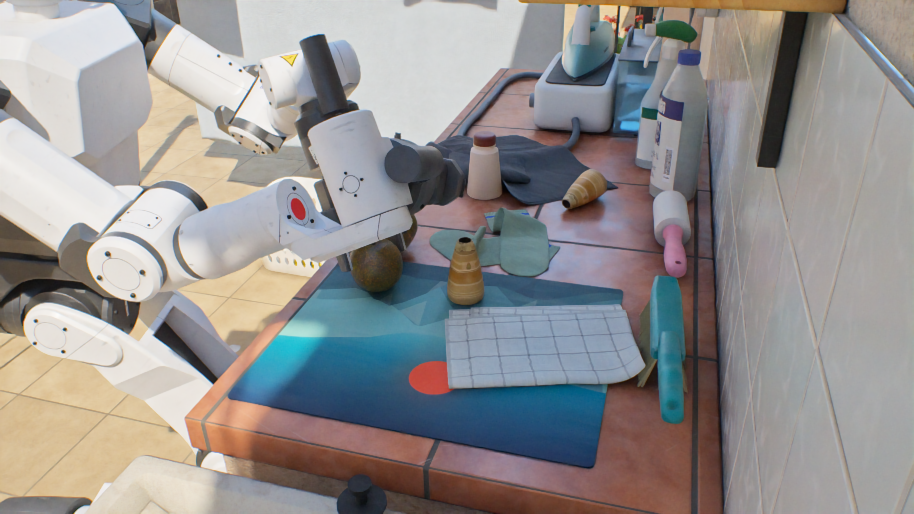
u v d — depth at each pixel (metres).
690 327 0.903
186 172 3.762
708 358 0.846
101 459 1.948
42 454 1.969
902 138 0.293
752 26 0.913
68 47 0.856
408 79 2.845
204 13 2.953
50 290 1.036
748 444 0.571
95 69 0.884
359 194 0.663
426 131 2.916
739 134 0.918
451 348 0.869
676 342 0.761
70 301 1.037
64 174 0.744
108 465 1.928
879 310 0.296
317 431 0.753
